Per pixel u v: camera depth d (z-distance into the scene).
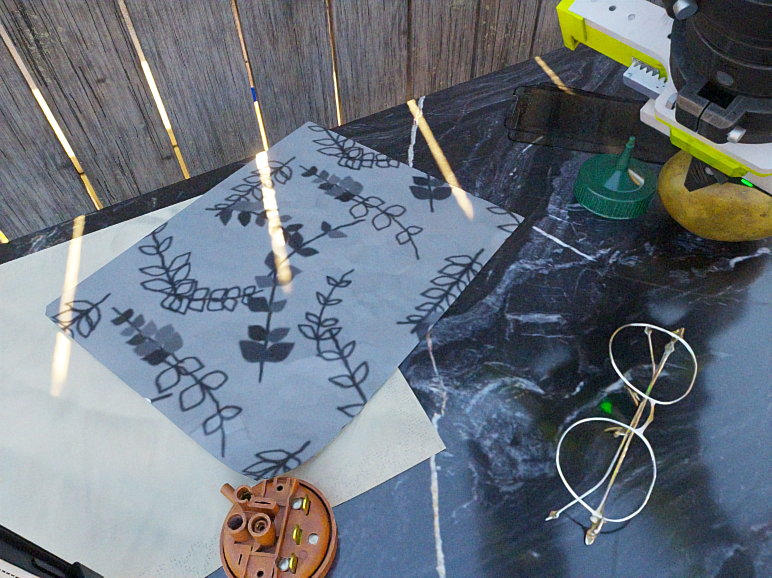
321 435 0.306
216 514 0.285
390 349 0.344
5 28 0.698
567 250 0.396
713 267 0.383
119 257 0.399
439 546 0.274
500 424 0.313
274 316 0.363
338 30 0.922
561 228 0.410
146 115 0.859
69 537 0.280
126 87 0.817
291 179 0.450
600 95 0.516
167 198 0.442
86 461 0.305
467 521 0.281
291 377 0.334
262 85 0.921
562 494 0.288
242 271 0.388
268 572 0.250
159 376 0.336
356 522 0.282
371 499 0.289
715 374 0.330
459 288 0.374
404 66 1.036
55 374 0.340
